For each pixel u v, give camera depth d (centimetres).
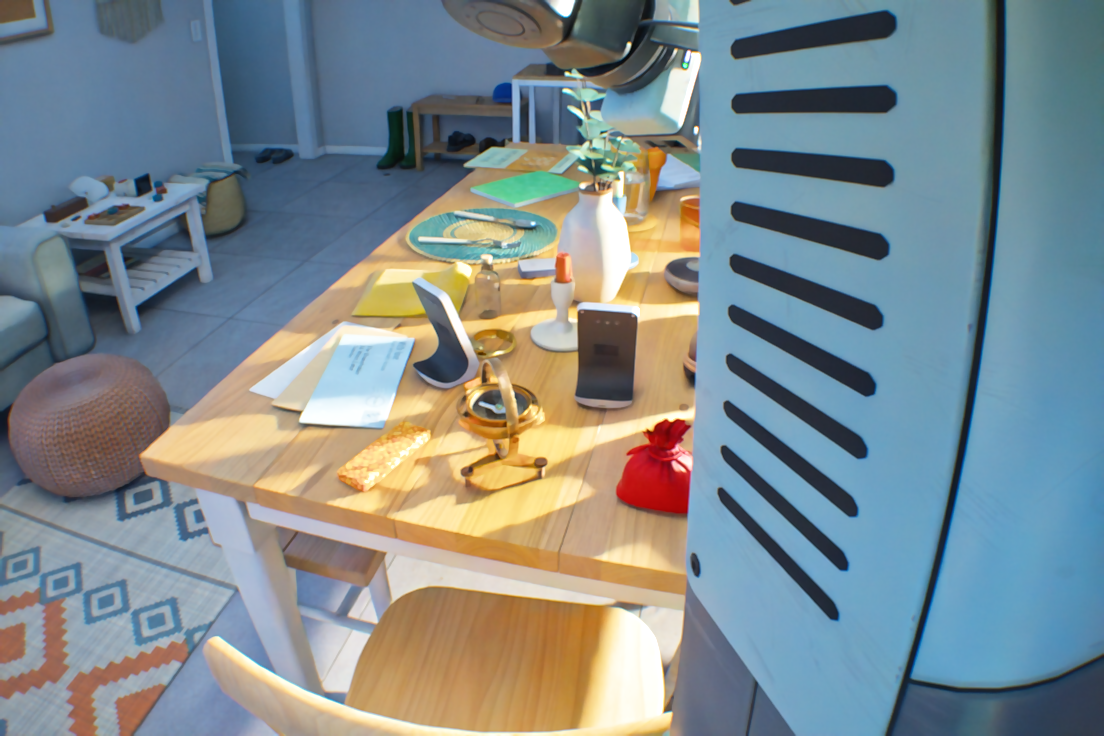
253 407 90.9
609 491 77.7
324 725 47.8
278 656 104.5
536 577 79.0
